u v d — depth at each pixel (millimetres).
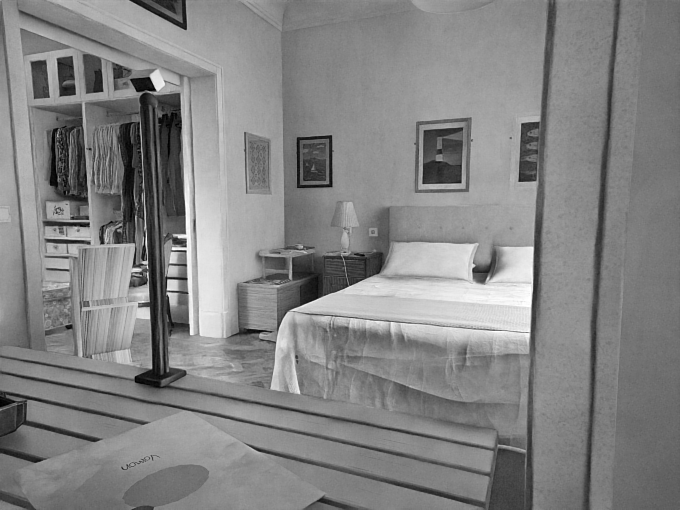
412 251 3786
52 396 746
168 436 609
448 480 512
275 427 640
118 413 681
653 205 486
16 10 2360
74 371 858
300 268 4944
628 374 510
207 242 3999
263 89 4486
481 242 4113
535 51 3897
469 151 4147
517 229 3990
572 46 486
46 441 604
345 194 4663
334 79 4588
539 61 3893
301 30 4670
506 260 3476
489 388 2142
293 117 4799
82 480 515
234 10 4020
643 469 514
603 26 474
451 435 612
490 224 4069
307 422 648
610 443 502
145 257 4703
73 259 2331
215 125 3849
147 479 515
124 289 2564
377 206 4548
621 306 486
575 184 496
